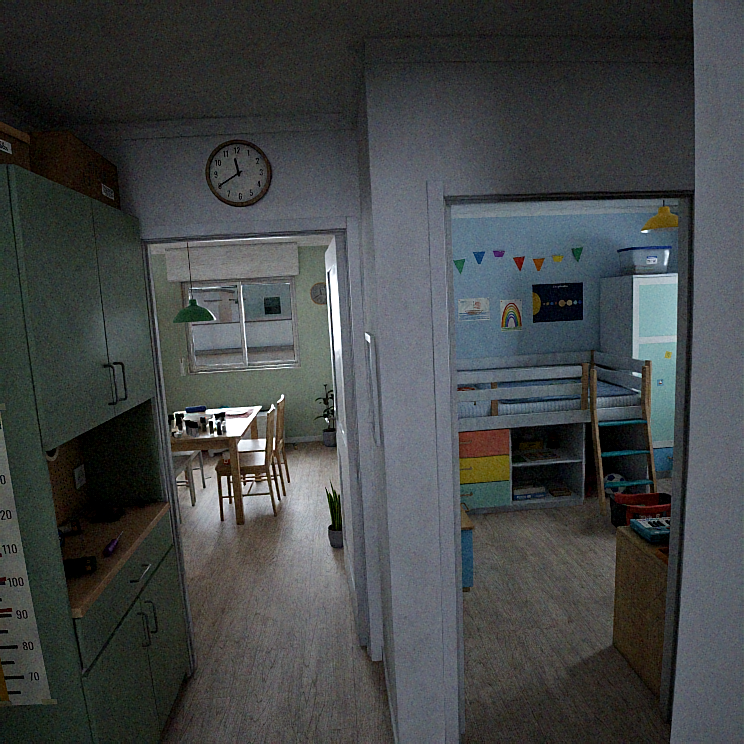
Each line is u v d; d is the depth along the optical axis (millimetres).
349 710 2201
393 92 1595
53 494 1978
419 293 1683
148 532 2025
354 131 2191
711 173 180
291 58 1629
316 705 2239
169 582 2241
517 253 4889
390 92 1595
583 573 3196
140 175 2153
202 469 5121
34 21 1301
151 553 2060
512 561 3402
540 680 2311
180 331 6442
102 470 2258
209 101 1930
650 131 1666
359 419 2343
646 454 4086
